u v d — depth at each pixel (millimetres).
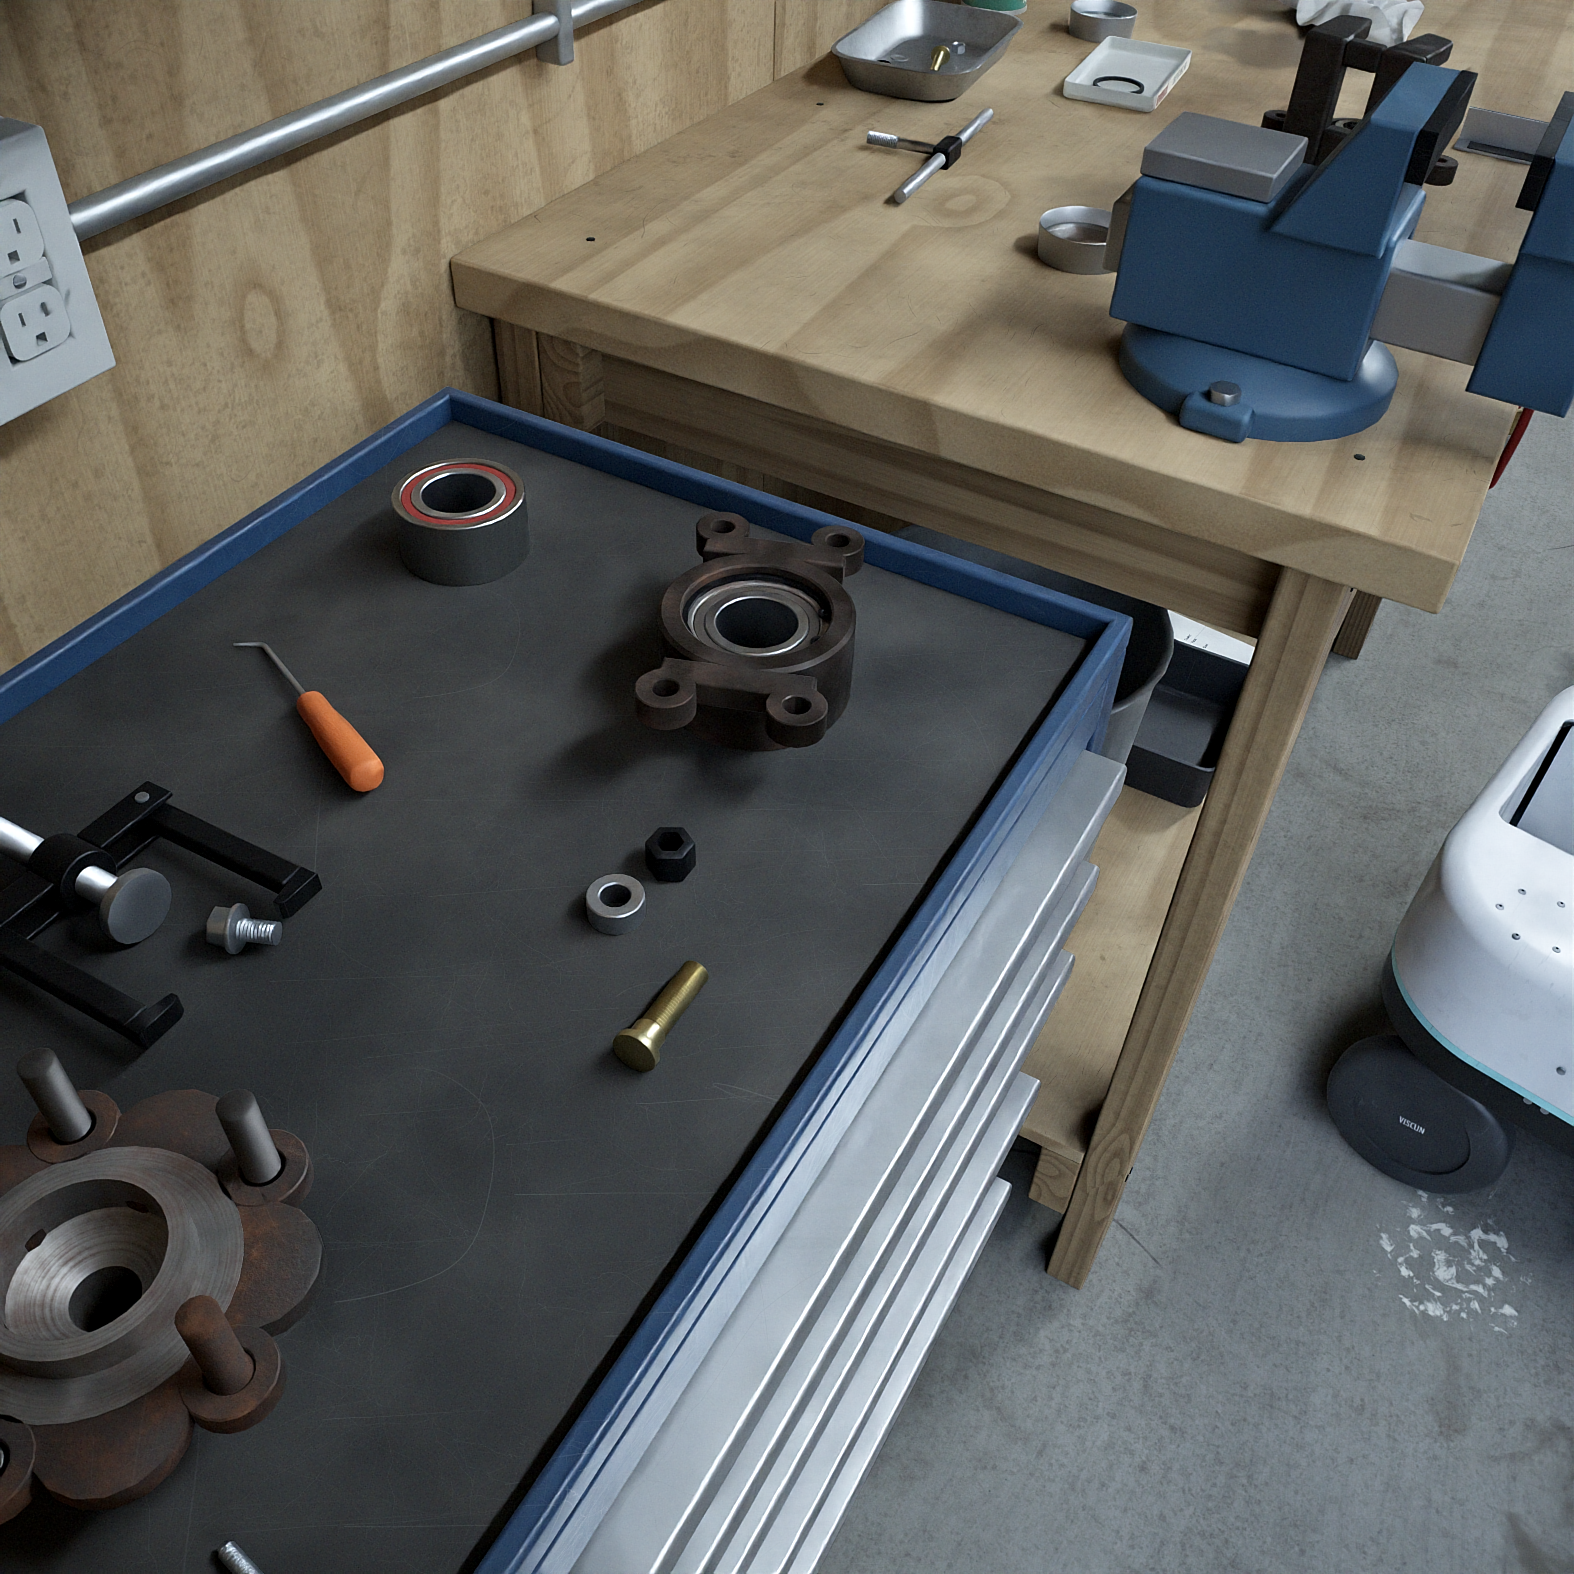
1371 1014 1641
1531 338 733
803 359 852
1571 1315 1380
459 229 942
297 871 586
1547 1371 1338
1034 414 813
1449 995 1298
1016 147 1120
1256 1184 1475
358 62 814
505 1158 520
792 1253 546
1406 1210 1458
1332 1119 1536
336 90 807
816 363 849
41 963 550
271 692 702
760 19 1168
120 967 576
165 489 806
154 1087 536
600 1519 466
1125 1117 1183
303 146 801
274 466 874
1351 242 733
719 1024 566
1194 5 1431
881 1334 825
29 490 728
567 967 584
